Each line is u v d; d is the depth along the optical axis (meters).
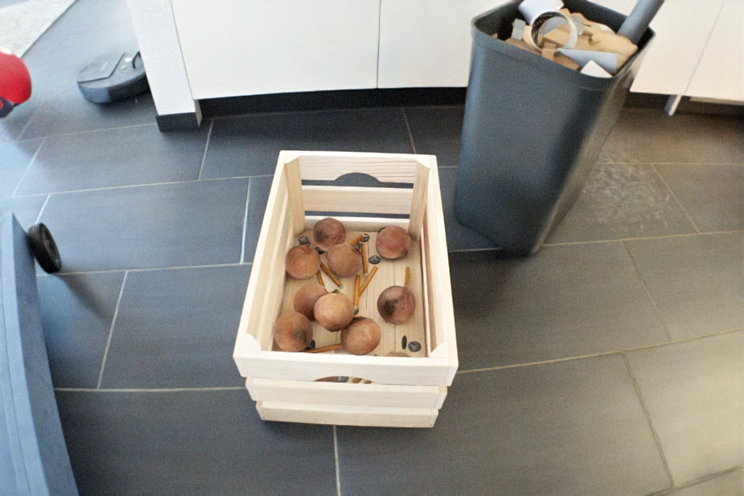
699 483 0.715
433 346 0.787
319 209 1.044
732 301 0.992
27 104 1.574
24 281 0.846
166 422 0.811
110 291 1.005
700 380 0.859
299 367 0.650
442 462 0.775
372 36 1.258
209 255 1.080
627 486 0.727
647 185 1.271
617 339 0.934
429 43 1.287
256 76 1.318
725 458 0.740
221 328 0.951
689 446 0.766
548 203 0.927
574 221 1.166
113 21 2.078
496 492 0.737
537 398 0.852
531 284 1.033
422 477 0.758
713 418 0.799
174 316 0.967
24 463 0.569
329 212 1.177
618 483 0.733
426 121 1.448
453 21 1.239
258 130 1.410
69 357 0.889
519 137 0.859
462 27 1.254
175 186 1.240
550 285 1.031
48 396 0.724
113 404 0.827
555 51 0.776
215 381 0.871
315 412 0.780
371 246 1.061
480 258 1.082
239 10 1.163
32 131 1.446
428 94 1.477
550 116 0.782
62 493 0.588
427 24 1.242
